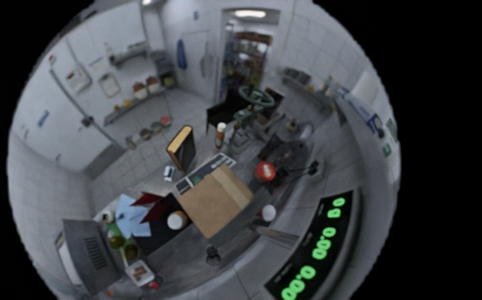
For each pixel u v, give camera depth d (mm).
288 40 304
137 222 451
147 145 1781
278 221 358
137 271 308
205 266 363
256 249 304
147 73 974
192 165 603
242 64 1987
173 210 490
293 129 540
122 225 434
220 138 537
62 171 717
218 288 204
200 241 425
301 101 707
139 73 901
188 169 592
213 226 345
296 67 487
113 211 469
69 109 449
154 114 1655
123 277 278
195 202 385
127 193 526
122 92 952
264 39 1114
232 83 2617
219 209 372
